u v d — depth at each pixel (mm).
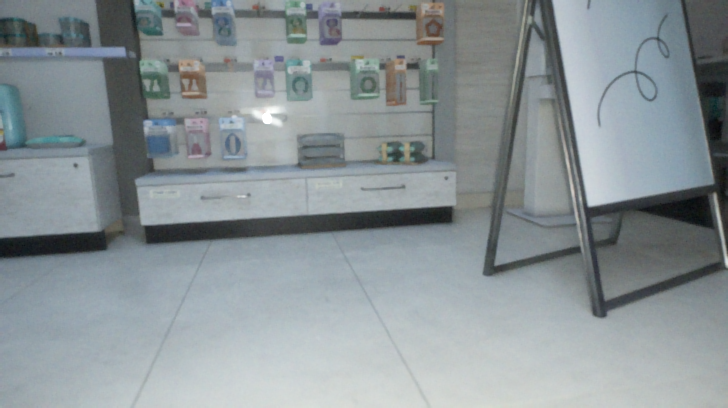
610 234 1772
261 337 1096
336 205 2046
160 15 1973
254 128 2242
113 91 2017
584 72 1213
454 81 2411
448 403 824
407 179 2084
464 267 1557
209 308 1275
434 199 2124
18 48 1792
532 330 1092
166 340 1094
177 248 1894
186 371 955
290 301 1308
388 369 941
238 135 1986
